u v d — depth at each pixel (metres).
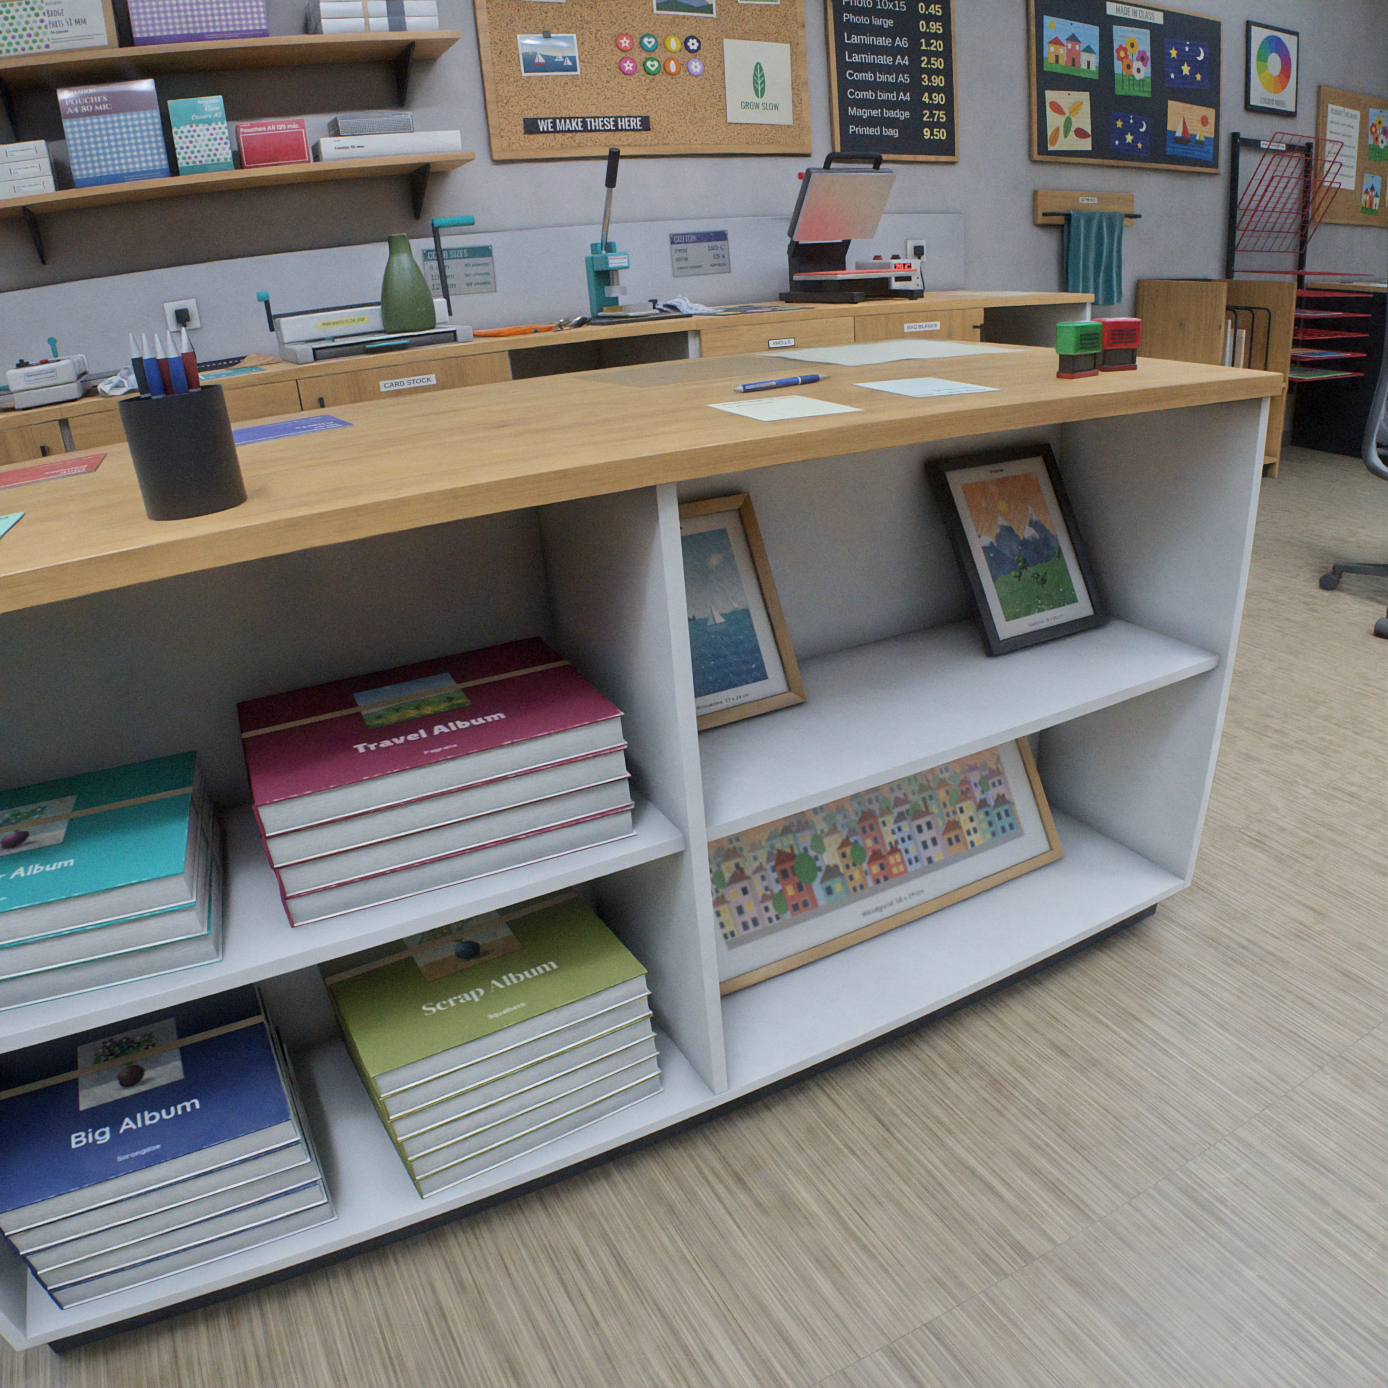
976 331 2.929
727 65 2.892
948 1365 0.884
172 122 2.155
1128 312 4.041
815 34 2.994
